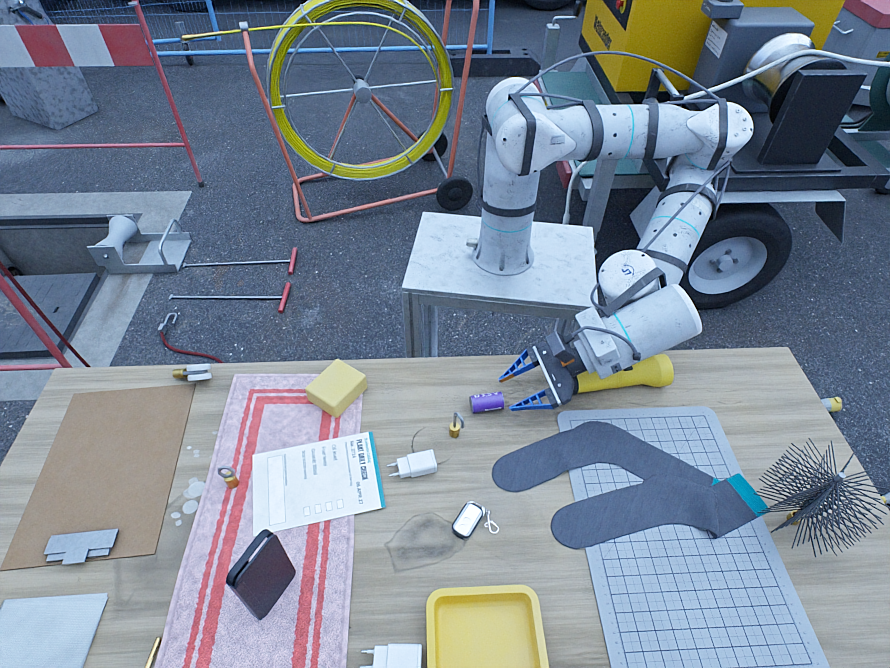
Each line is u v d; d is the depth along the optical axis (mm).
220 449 968
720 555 853
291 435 989
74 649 754
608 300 1013
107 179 3148
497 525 885
